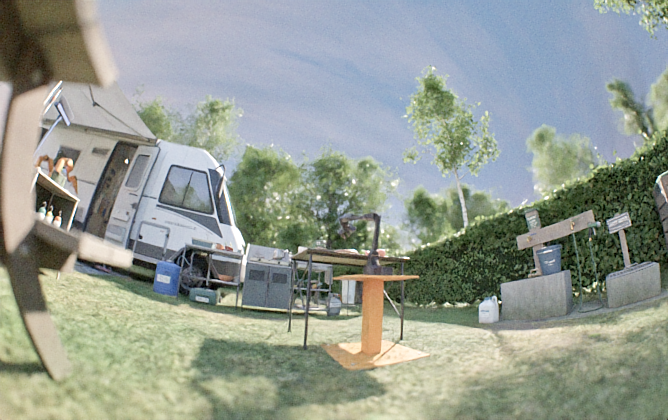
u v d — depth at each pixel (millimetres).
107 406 179
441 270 3391
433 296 3381
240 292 5999
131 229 2559
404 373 764
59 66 156
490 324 1490
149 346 631
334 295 3193
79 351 288
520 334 971
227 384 557
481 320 1659
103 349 416
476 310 2368
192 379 521
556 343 609
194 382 505
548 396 270
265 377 699
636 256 686
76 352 286
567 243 1520
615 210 1031
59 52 134
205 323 1397
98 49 181
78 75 194
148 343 661
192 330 1110
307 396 577
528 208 2119
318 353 1109
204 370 601
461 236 3120
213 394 464
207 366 674
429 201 18030
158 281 2190
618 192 997
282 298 2708
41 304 166
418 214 17410
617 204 1009
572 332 636
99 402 173
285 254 3175
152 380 404
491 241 2548
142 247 2640
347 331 1852
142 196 2923
